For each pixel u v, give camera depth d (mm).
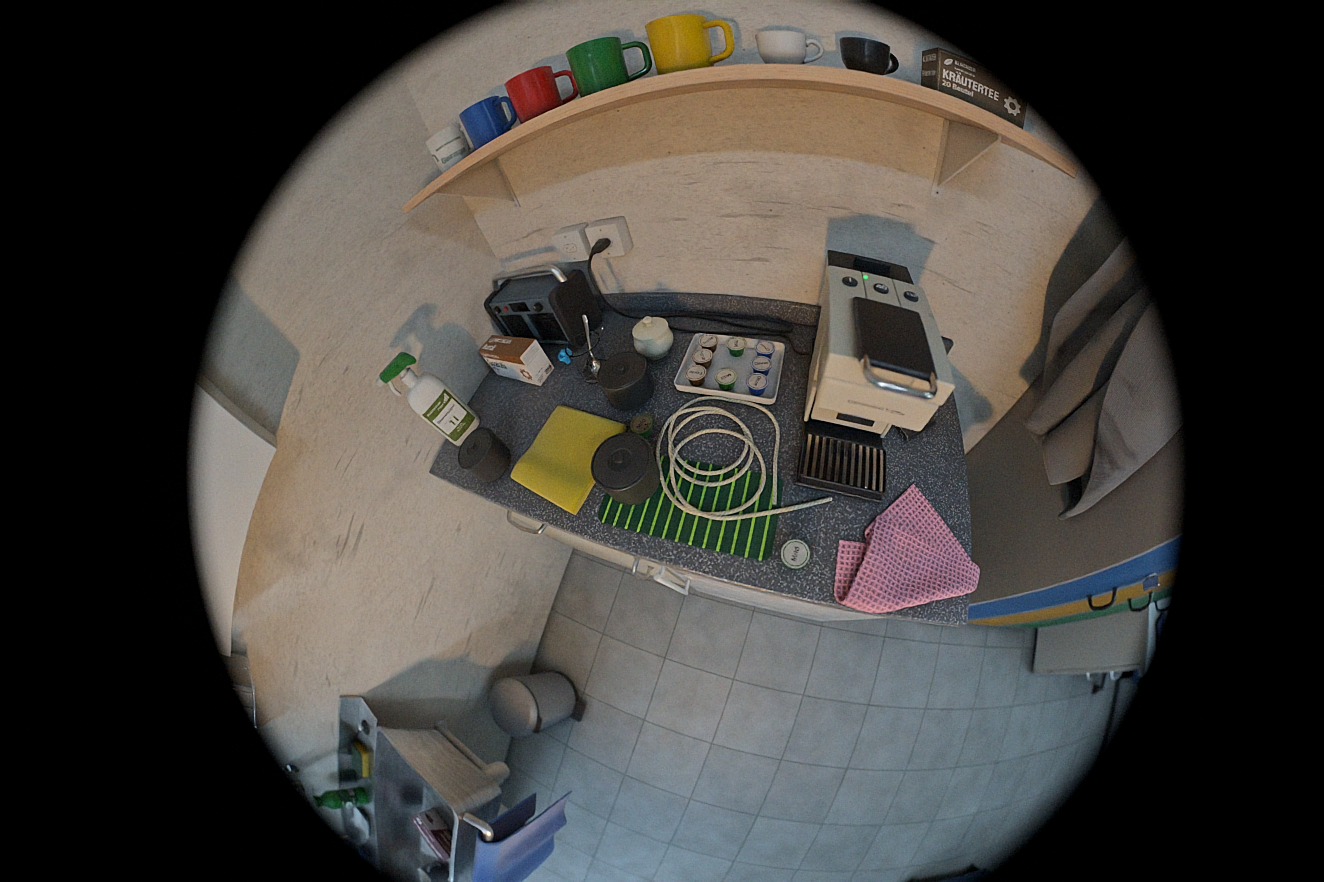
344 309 341
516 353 619
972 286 392
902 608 372
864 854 561
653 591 1316
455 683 775
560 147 388
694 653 1172
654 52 157
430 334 581
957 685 861
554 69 221
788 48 124
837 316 311
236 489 133
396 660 558
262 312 155
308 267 219
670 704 1085
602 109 256
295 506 311
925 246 382
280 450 267
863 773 794
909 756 774
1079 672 428
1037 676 709
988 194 227
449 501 755
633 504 503
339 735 292
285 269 169
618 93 185
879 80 105
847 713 944
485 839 276
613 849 747
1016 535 489
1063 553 318
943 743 751
